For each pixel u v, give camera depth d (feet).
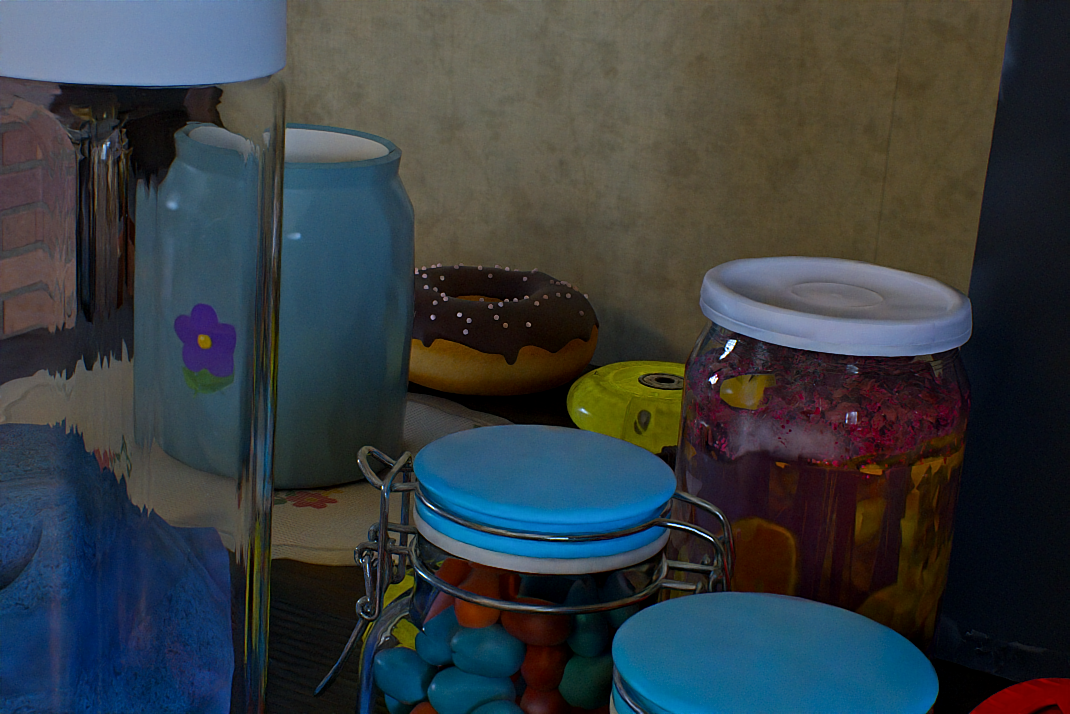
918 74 2.699
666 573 1.422
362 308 2.274
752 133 2.837
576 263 3.026
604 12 2.908
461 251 3.123
